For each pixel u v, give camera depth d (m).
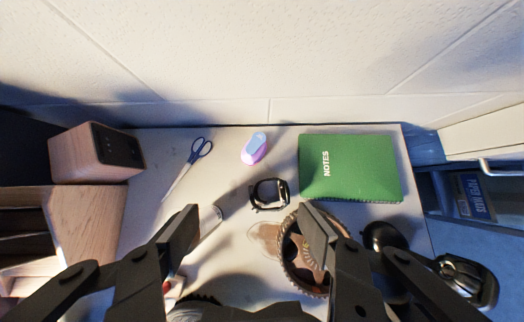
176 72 0.188
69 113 0.298
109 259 0.272
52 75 0.194
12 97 0.243
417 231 0.268
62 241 0.210
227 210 0.294
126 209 0.305
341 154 0.299
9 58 0.167
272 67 0.179
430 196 1.110
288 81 0.203
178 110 0.285
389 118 0.316
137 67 0.180
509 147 0.262
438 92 0.226
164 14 0.123
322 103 0.258
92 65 0.177
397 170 0.285
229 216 0.291
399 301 0.055
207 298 0.255
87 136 0.238
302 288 0.227
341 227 0.246
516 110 0.255
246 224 0.286
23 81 0.205
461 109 0.279
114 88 0.220
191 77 0.196
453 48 0.153
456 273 0.181
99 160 0.233
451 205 0.964
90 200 0.246
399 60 0.168
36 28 0.135
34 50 0.157
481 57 0.164
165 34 0.140
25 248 0.217
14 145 0.270
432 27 0.133
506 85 0.210
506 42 0.147
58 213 0.207
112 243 0.278
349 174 0.288
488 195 0.828
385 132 0.317
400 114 0.298
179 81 0.204
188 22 0.129
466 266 0.180
